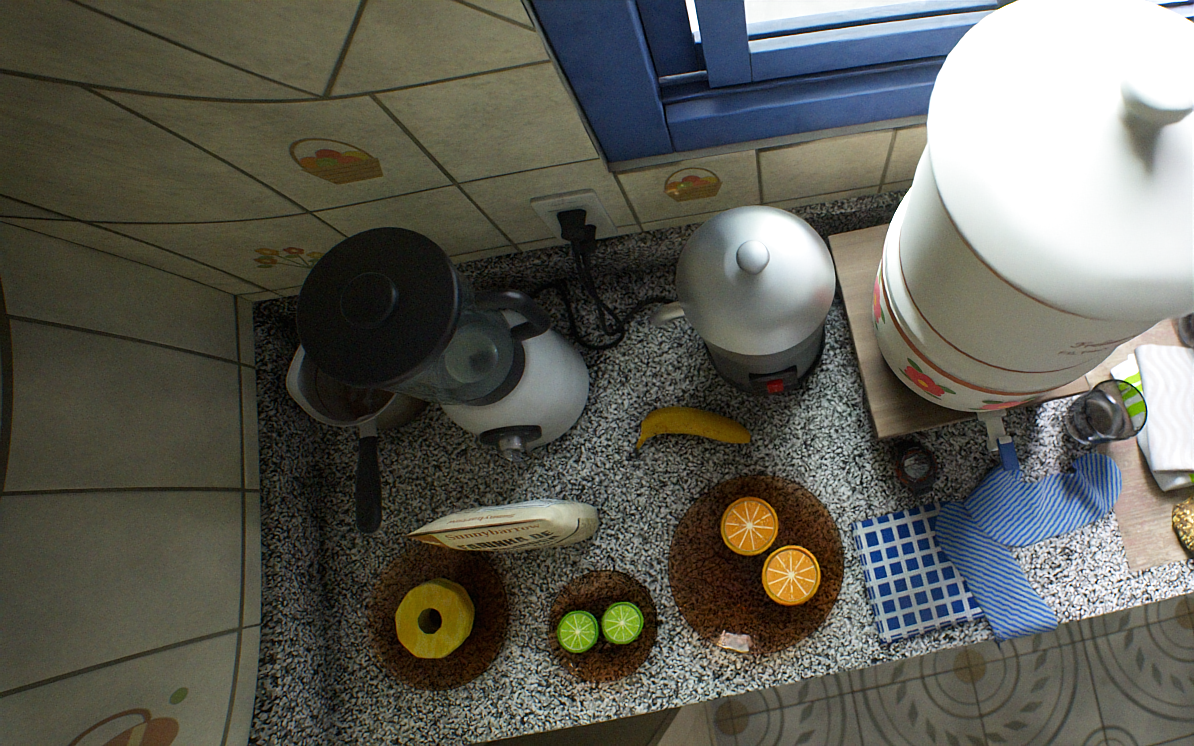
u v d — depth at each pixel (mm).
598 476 917
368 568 880
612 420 933
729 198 867
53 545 656
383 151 633
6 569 638
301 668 812
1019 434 953
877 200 932
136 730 692
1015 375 603
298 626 818
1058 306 416
